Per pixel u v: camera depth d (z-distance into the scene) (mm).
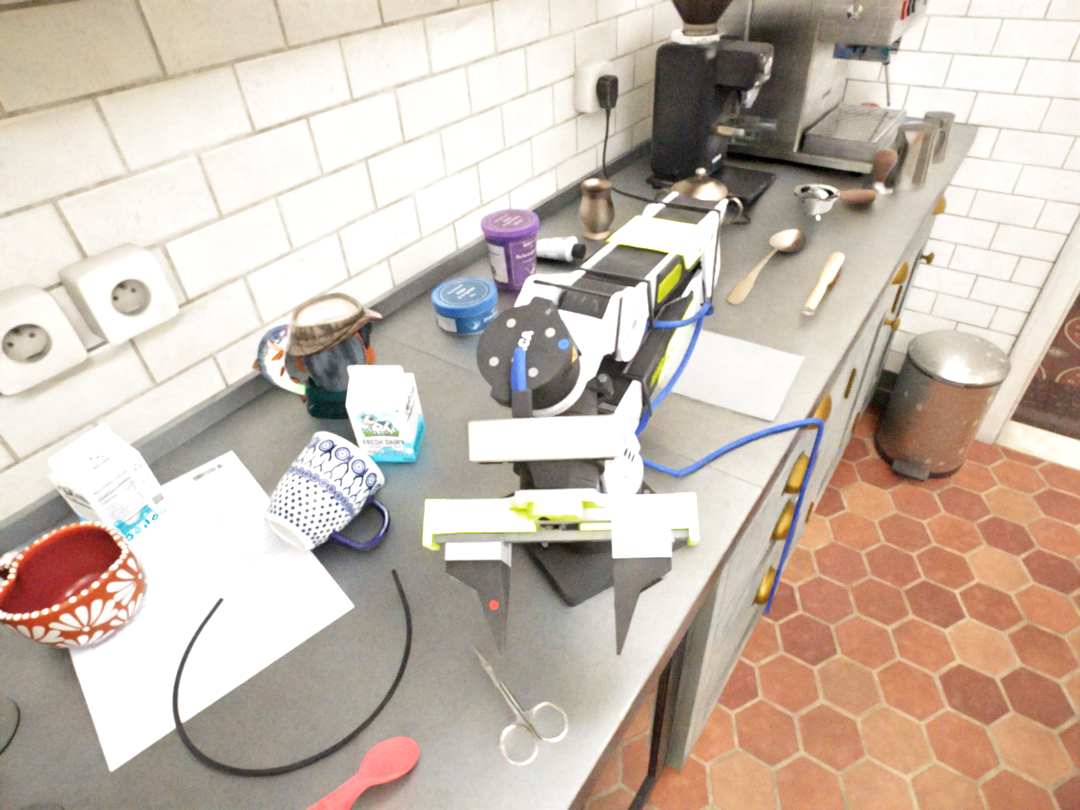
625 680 527
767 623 1551
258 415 819
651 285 516
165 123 662
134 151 647
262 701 527
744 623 1296
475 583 427
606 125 1256
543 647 554
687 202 672
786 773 1291
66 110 591
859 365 1436
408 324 970
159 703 529
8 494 659
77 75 588
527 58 1080
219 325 789
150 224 683
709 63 1139
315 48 767
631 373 566
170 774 486
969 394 1681
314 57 770
